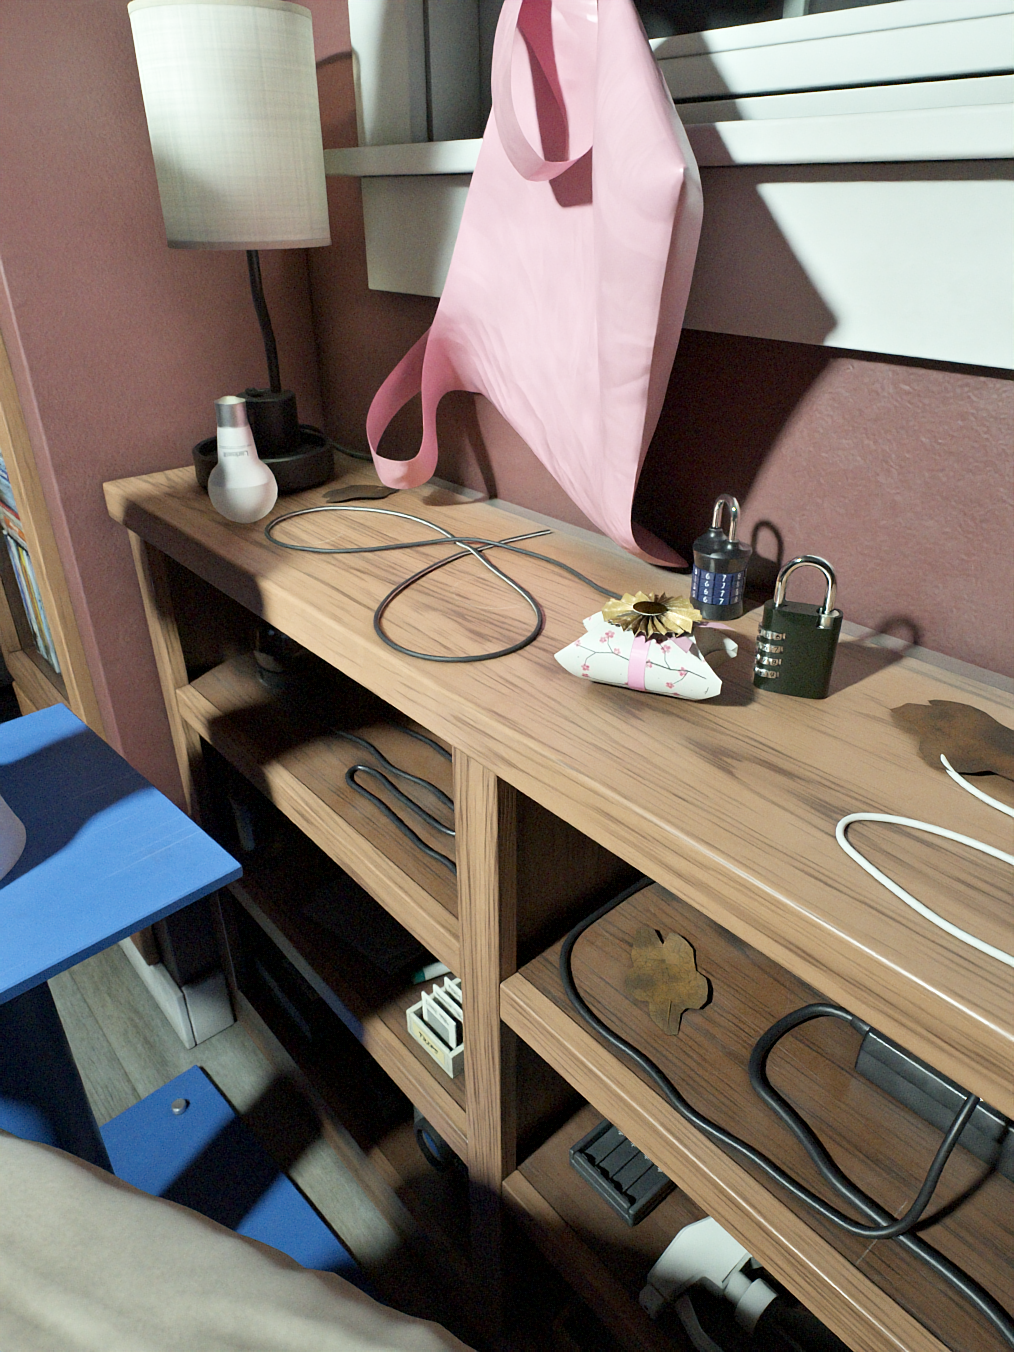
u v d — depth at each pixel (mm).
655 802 435
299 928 1006
